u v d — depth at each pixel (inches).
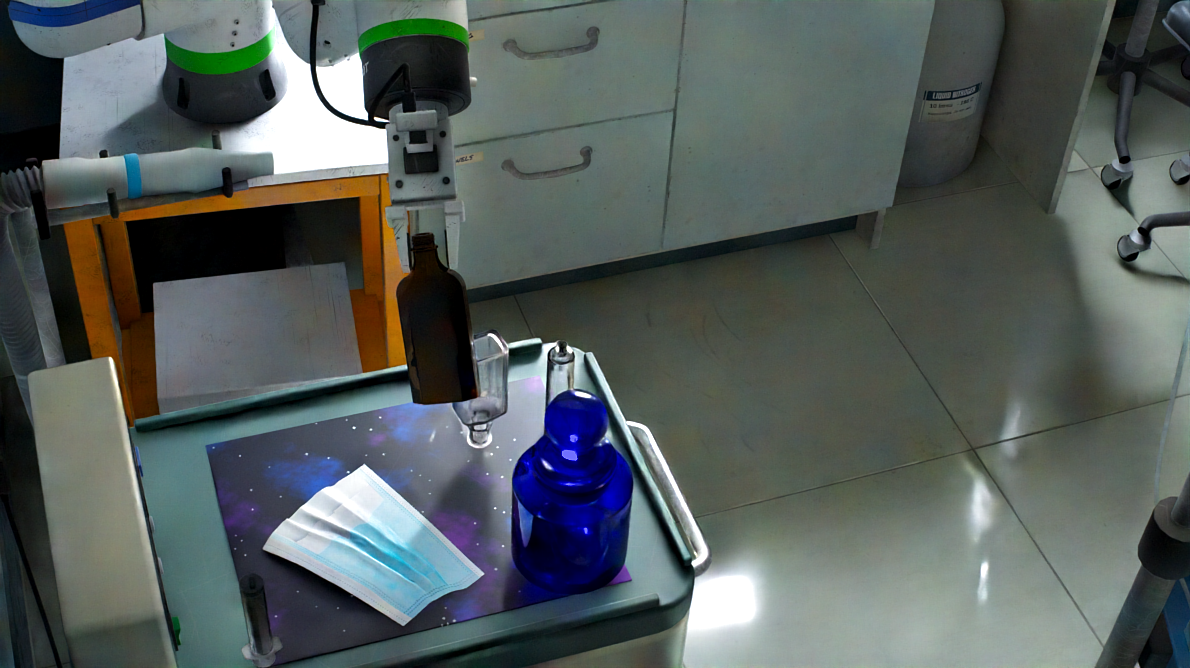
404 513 62.12
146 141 76.22
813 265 116.23
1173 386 109.15
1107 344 111.84
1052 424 106.02
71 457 55.54
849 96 106.00
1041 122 120.01
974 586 96.07
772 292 113.94
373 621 58.46
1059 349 111.23
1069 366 110.06
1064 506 100.93
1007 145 125.25
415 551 60.78
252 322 90.99
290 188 75.70
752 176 107.94
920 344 110.89
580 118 99.84
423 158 58.73
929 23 104.01
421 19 58.68
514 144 99.48
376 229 95.66
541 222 104.48
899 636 93.21
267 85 78.40
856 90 105.85
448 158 59.23
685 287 113.87
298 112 78.35
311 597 59.07
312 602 58.91
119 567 52.26
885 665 91.70
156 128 76.98
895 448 103.83
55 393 57.67
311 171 75.22
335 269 94.50
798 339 110.65
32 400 57.46
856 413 105.90
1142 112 132.37
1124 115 124.14
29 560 93.81
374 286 98.62
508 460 64.38
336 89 79.85
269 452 64.02
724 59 100.46
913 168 121.26
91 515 53.75
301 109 78.54
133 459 55.98
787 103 104.63
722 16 98.15
